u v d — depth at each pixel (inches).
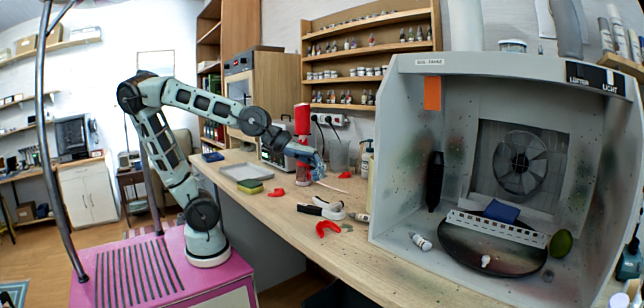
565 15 12.80
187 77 119.51
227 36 65.30
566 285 11.08
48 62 68.32
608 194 9.59
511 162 25.45
